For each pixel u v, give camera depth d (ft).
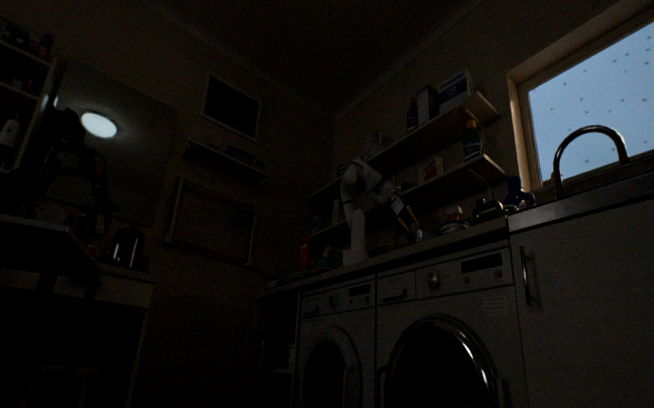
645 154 4.370
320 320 5.835
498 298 3.485
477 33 6.981
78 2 6.808
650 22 5.103
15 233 2.980
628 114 5.053
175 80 7.745
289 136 9.547
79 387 4.761
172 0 7.719
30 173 3.754
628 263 2.649
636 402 2.462
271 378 7.681
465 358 3.490
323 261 6.777
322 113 10.515
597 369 2.659
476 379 3.340
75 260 3.572
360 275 5.419
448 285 3.973
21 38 5.566
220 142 7.548
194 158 7.657
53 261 3.027
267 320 7.912
